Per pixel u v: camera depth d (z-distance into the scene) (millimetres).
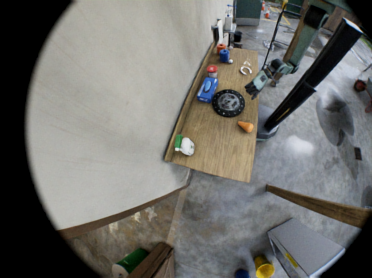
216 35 1172
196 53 846
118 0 171
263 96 1866
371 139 1131
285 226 954
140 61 356
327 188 1087
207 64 1092
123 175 370
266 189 1270
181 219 1239
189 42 680
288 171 1321
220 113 814
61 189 136
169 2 361
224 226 1151
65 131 157
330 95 1704
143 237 1130
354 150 1178
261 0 2296
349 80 1812
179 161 722
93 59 189
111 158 311
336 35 274
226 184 1382
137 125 425
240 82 936
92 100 220
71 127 172
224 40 1958
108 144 296
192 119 840
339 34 246
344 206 272
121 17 210
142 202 499
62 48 106
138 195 466
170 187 858
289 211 1095
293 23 3420
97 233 1108
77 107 181
